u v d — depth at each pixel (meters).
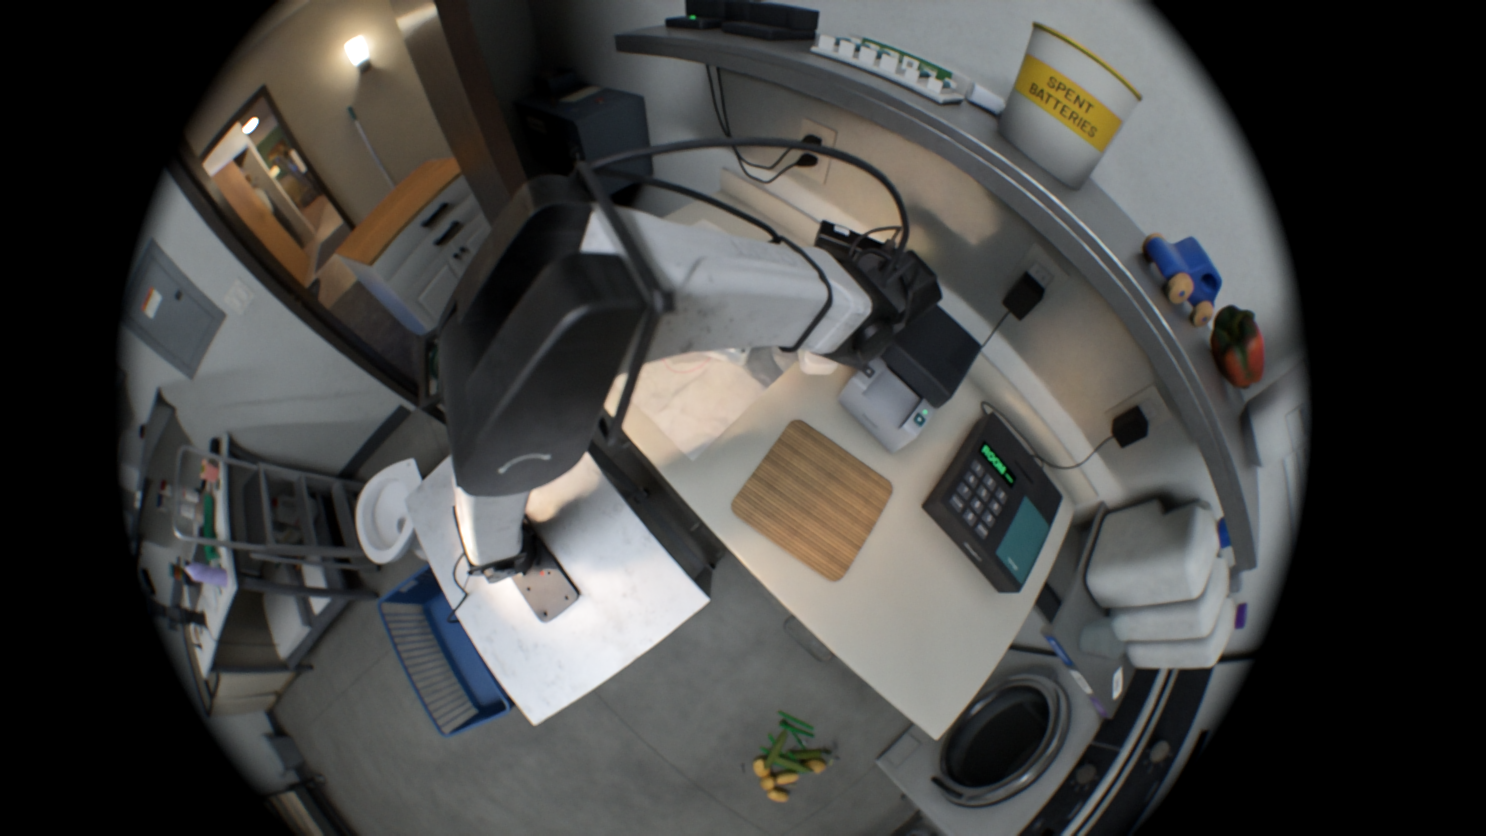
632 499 1.408
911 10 0.211
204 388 0.396
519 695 0.342
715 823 0.815
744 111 0.553
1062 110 0.116
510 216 0.121
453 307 0.142
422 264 1.262
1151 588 0.204
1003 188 0.179
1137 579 0.232
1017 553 0.384
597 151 0.750
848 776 0.897
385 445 1.480
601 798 0.857
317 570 0.947
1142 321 0.130
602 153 0.765
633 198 1.136
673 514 1.386
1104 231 0.143
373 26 0.638
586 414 0.136
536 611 0.387
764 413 0.538
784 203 0.655
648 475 1.448
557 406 0.121
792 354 0.578
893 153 0.415
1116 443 0.340
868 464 0.504
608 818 0.805
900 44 0.265
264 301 0.568
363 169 1.467
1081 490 0.431
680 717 1.052
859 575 0.441
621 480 1.047
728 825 0.808
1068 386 0.394
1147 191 0.139
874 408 0.473
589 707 1.054
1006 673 0.796
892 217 0.504
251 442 0.711
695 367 0.568
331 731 0.682
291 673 0.703
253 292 0.504
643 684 1.109
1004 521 0.406
